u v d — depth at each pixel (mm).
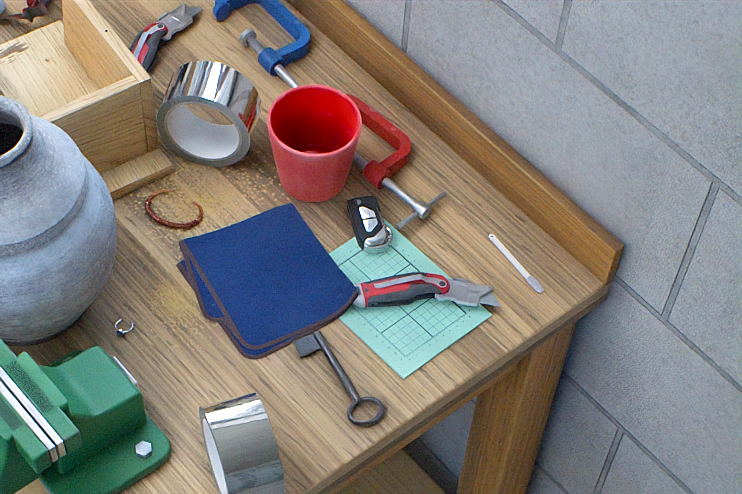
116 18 1783
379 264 1593
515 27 1489
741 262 1409
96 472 1439
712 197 1389
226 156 1643
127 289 1573
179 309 1561
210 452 1442
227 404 1379
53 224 1367
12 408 1344
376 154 1679
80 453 1426
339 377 1512
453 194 1651
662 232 1482
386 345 1538
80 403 1399
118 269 1586
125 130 1603
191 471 1459
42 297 1405
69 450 1346
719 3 1241
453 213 1637
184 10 1773
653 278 1539
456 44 1591
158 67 1742
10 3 1792
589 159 1513
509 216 1636
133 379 1439
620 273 1583
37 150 1358
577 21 1405
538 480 2022
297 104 1612
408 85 1684
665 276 1520
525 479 1966
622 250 1548
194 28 1777
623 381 1701
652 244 1507
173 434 1480
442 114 1660
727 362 1517
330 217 1630
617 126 1445
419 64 1673
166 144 1680
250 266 1586
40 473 1409
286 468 1463
